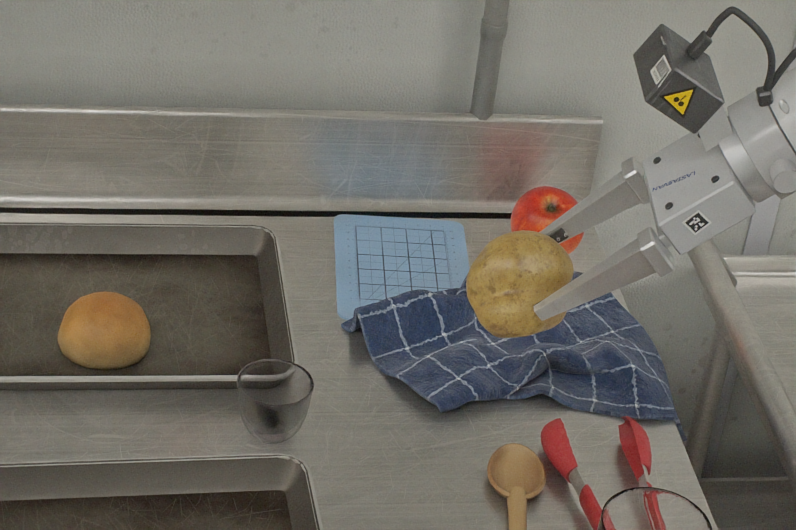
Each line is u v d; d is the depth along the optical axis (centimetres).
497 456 160.3
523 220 185.4
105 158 185.7
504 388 167.8
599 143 198.3
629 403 168.7
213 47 185.3
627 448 164.4
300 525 150.8
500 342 175.1
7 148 183.5
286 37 185.9
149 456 157.1
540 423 166.4
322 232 188.2
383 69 189.5
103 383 162.1
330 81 189.4
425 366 168.4
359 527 152.6
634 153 199.6
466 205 194.7
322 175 190.5
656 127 198.2
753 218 206.4
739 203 129.7
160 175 187.8
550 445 160.3
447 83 191.5
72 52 183.4
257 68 187.3
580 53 191.8
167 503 152.2
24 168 185.0
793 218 207.6
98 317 164.4
